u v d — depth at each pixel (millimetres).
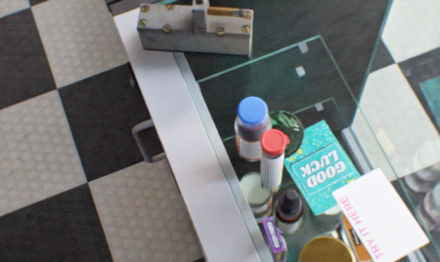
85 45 1825
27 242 1601
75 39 1835
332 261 541
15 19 1875
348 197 619
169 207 1616
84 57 1809
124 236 1593
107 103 1746
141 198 1630
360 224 608
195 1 630
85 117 1732
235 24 654
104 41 1827
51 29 1854
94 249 1584
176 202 1620
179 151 649
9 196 1653
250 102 569
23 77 1794
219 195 628
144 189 1639
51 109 1748
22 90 1778
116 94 1755
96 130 1715
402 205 613
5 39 1849
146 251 1574
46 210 1632
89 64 1799
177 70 687
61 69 1798
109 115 1731
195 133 656
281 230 600
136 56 697
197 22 642
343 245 546
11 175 1677
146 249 1576
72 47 1825
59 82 1781
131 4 727
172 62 692
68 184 1657
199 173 638
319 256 543
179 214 1607
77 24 1856
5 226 1621
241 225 614
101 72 1786
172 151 650
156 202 1623
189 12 663
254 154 620
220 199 626
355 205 616
